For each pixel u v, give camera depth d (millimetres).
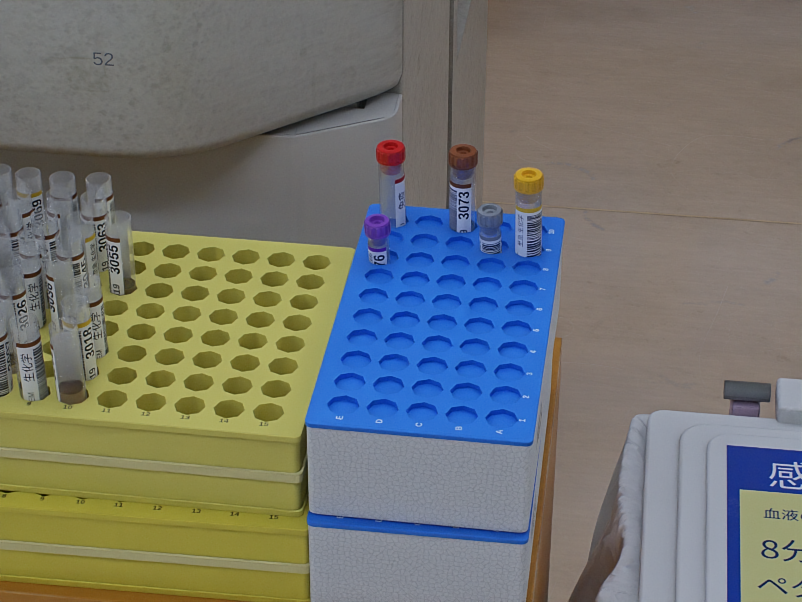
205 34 1336
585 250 2702
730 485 1328
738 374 2470
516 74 3118
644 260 2682
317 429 1080
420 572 1120
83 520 1133
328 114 1445
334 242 1478
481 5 2136
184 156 1438
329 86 1419
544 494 1232
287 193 1444
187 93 1353
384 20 1422
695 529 1300
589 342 2525
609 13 3296
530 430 1073
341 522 1109
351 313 1163
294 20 1373
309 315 1190
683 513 1313
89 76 1342
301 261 1238
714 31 3243
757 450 1359
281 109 1403
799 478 1334
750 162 2897
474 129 2165
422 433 1071
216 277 1223
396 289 1184
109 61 1335
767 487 1326
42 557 1152
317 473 1097
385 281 1196
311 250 1249
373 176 1461
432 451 1077
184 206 1461
